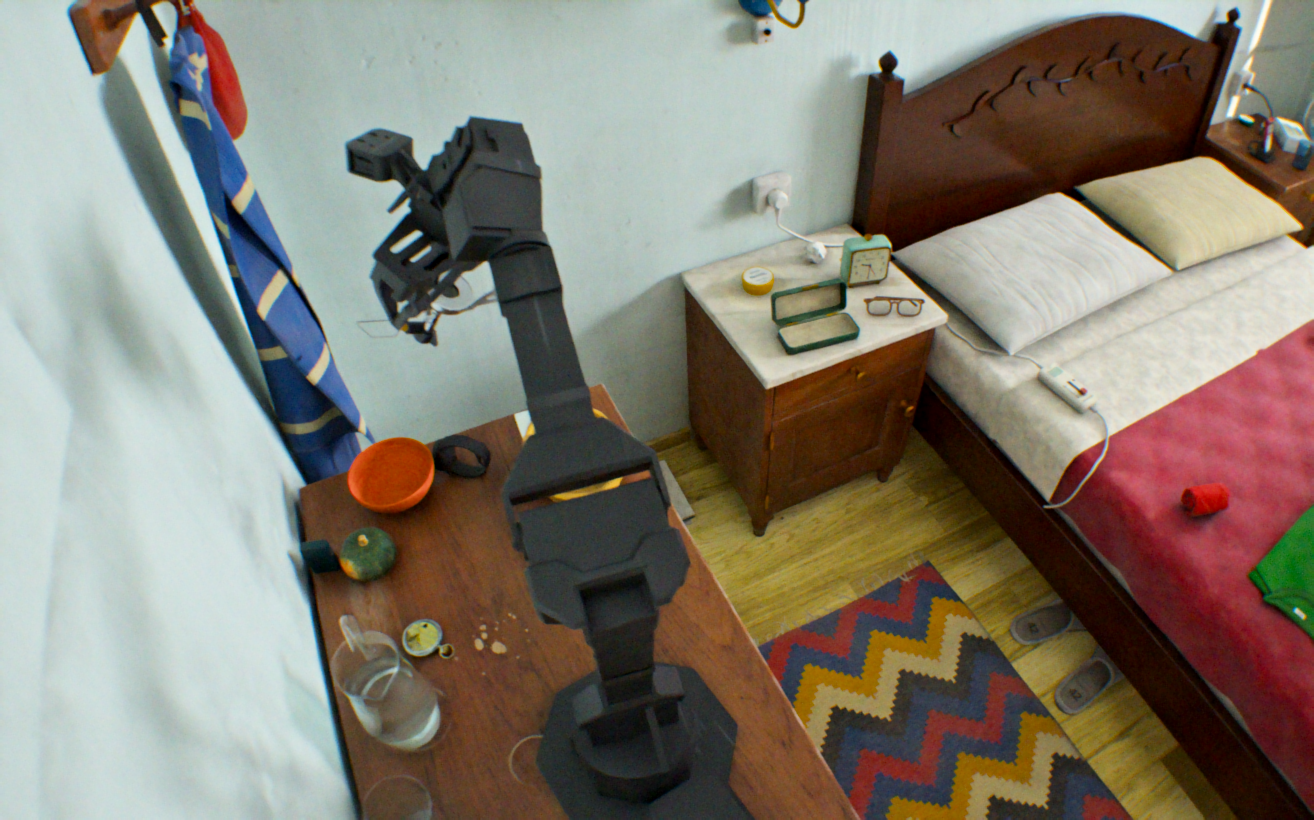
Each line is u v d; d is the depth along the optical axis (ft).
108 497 1.612
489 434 3.774
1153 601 4.472
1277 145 7.473
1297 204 7.311
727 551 6.559
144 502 1.819
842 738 5.351
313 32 3.819
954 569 6.301
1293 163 7.191
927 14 5.389
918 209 6.420
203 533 2.190
